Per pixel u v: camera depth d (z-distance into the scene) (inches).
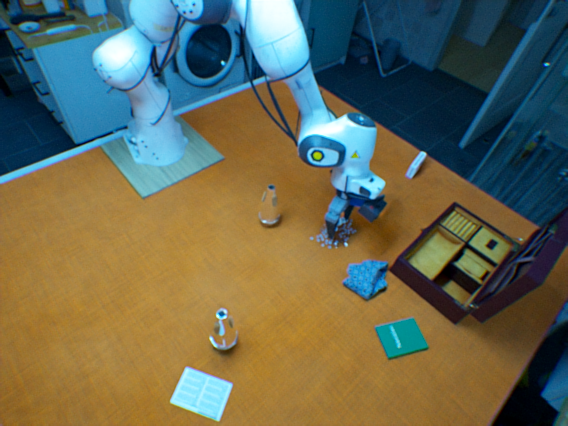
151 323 31.96
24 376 28.41
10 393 27.58
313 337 32.34
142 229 38.40
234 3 25.67
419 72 134.73
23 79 105.92
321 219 41.34
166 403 28.00
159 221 39.26
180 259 36.41
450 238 38.93
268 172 45.63
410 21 133.54
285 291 35.06
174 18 30.11
